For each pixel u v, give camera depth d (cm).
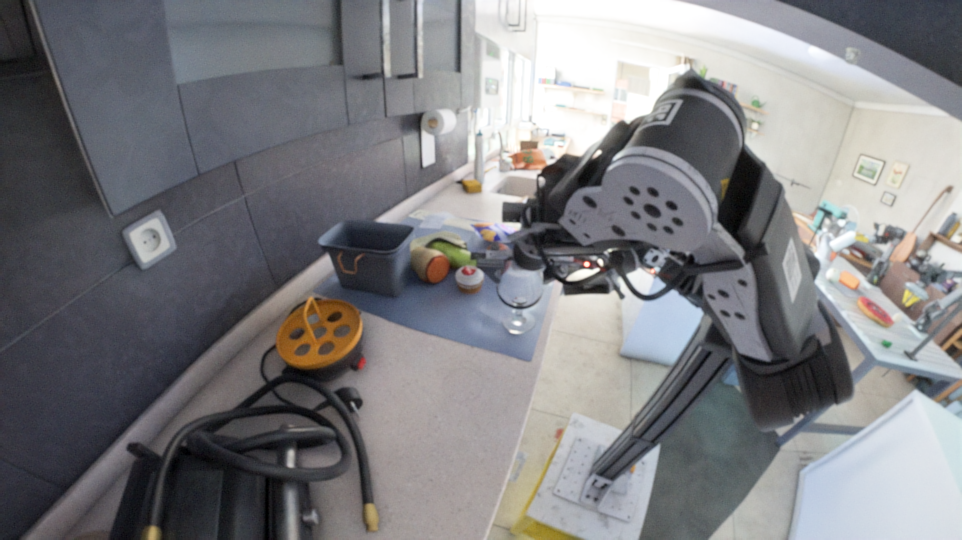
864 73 108.3
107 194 9.8
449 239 74.8
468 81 60.1
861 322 66.1
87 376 19.5
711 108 10.0
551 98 385.5
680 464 103.6
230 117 17.8
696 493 90.0
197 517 15.9
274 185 52.8
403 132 92.8
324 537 25.5
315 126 27.5
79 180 16.5
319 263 69.8
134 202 12.0
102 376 21.9
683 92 11.0
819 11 47.8
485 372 50.2
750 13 76.2
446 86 51.8
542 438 123.5
